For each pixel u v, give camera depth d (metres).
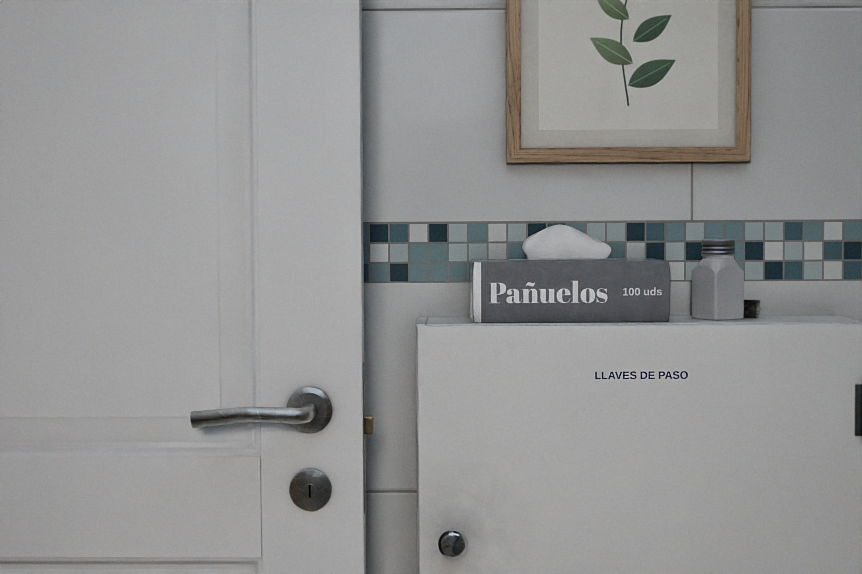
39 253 1.605
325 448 1.610
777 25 1.774
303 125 1.593
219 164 1.598
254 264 1.603
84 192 1.601
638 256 1.789
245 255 1.609
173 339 1.607
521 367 1.661
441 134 1.786
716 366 1.657
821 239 1.785
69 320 1.608
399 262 1.793
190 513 1.615
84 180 1.600
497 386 1.662
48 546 1.619
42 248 1.604
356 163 1.594
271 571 1.617
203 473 1.613
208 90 1.594
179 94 1.594
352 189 1.595
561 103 1.772
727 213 1.785
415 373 1.800
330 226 1.598
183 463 1.613
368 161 1.788
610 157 1.766
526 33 1.769
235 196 1.603
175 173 1.598
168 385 1.610
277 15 1.588
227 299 1.607
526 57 1.770
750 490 1.664
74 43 1.593
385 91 1.784
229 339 1.609
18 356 1.611
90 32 1.592
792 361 1.656
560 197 1.787
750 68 1.759
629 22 1.766
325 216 1.597
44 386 1.612
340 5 1.586
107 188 1.600
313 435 1.609
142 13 1.591
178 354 1.608
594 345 1.658
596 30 1.767
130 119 1.596
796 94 1.777
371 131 1.787
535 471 1.666
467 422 1.664
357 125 1.592
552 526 1.669
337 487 1.611
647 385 1.660
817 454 1.661
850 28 1.773
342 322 1.603
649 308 1.672
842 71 1.775
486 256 1.791
